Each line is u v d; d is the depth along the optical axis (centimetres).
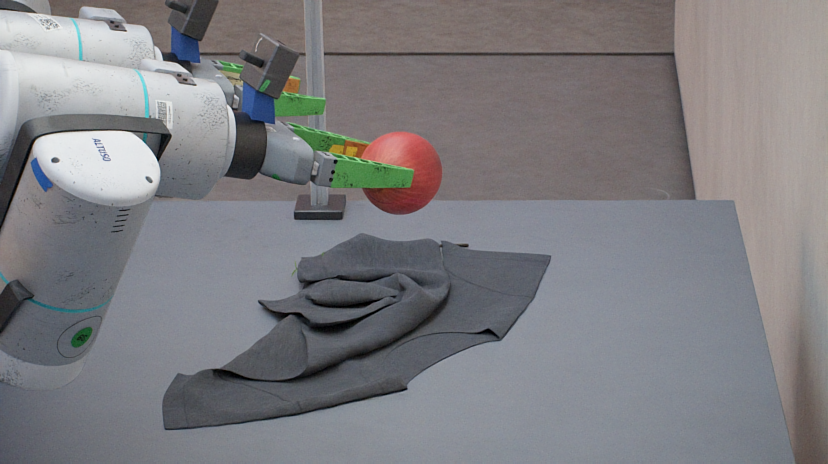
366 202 295.0
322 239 283.3
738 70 398.9
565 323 258.3
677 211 290.3
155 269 275.1
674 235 282.7
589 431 233.1
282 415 237.1
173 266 275.9
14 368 185.3
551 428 233.8
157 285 270.4
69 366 187.0
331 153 195.1
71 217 176.8
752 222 368.0
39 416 238.3
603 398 240.2
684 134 570.8
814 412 276.4
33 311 182.0
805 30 288.6
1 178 188.9
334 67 626.9
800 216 293.7
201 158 189.1
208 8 216.2
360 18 668.0
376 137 572.3
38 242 178.8
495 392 241.9
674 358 249.2
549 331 256.4
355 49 639.4
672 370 246.3
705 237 281.9
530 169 548.9
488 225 286.8
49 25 210.8
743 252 277.2
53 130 178.6
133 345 254.6
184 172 189.2
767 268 340.7
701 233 283.2
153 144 186.9
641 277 270.4
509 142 567.2
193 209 293.6
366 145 204.8
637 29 653.3
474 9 675.0
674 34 630.0
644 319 259.0
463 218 289.2
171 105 187.9
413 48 639.5
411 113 589.3
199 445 231.5
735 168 404.8
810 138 282.2
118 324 260.0
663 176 543.0
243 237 284.3
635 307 262.2
